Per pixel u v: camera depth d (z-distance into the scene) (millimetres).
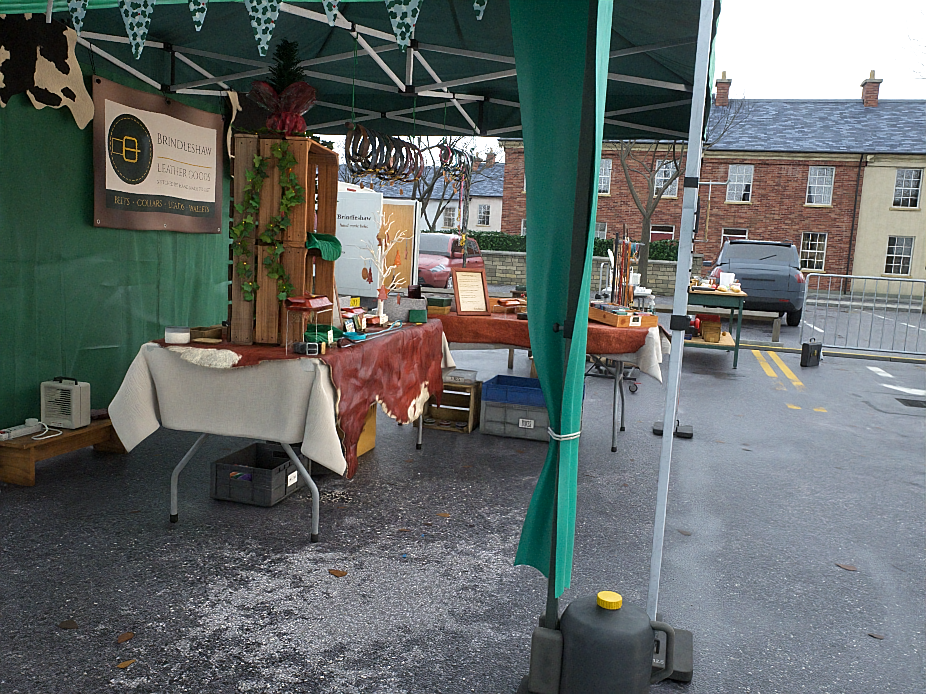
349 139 3589
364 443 4374
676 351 2402
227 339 3063
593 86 1900
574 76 1965
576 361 1920
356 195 8759
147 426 2938
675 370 2409
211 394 2910
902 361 10338
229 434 2909
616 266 6936
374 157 3571
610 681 1945
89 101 3855
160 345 2930
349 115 5776
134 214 4273
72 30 3751
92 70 3958
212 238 5071
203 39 4554
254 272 3059
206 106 4868
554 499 2044
